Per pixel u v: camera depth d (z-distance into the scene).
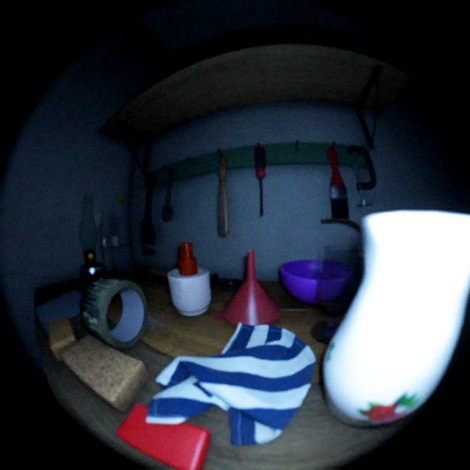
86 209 0.364
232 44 0.393
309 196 0.400
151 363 0.113
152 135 0.499
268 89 0.316
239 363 0.118
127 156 0.534
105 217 0.463
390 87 0.134
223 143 0.454
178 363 0.112
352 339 0.059
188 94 0.315
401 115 0.239
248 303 0.227
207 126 0.465
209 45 0.428
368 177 0.341
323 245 0.398
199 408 0.062
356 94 0.239
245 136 0.433
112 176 0.473
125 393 0.051
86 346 0.074
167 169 0.479
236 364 0.117
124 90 0.351
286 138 0.400
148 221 0.482
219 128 0.454
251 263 0.249
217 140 0.459
